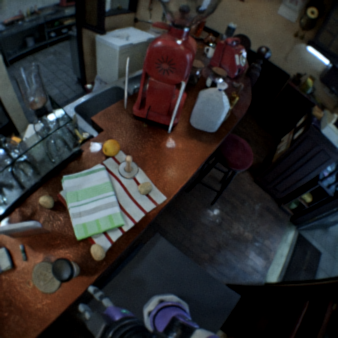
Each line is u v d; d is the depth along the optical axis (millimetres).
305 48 1718
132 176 647
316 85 1919
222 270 1464
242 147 1345
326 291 495
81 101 1090
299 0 1326
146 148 738
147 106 779
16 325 279
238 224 1747
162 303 433
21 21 1965
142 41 1648
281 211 1941
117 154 692
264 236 1725
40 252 439
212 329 468
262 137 2580
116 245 519
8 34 1897
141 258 572
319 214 1528
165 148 758
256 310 850
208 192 1876
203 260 1488
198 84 1087
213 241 1603
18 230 372
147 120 822
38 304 349
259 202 1944
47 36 2639
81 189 571
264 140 2555
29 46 2543
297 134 1427
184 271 576
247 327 774
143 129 788
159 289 525
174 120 802
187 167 732
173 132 816
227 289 561
